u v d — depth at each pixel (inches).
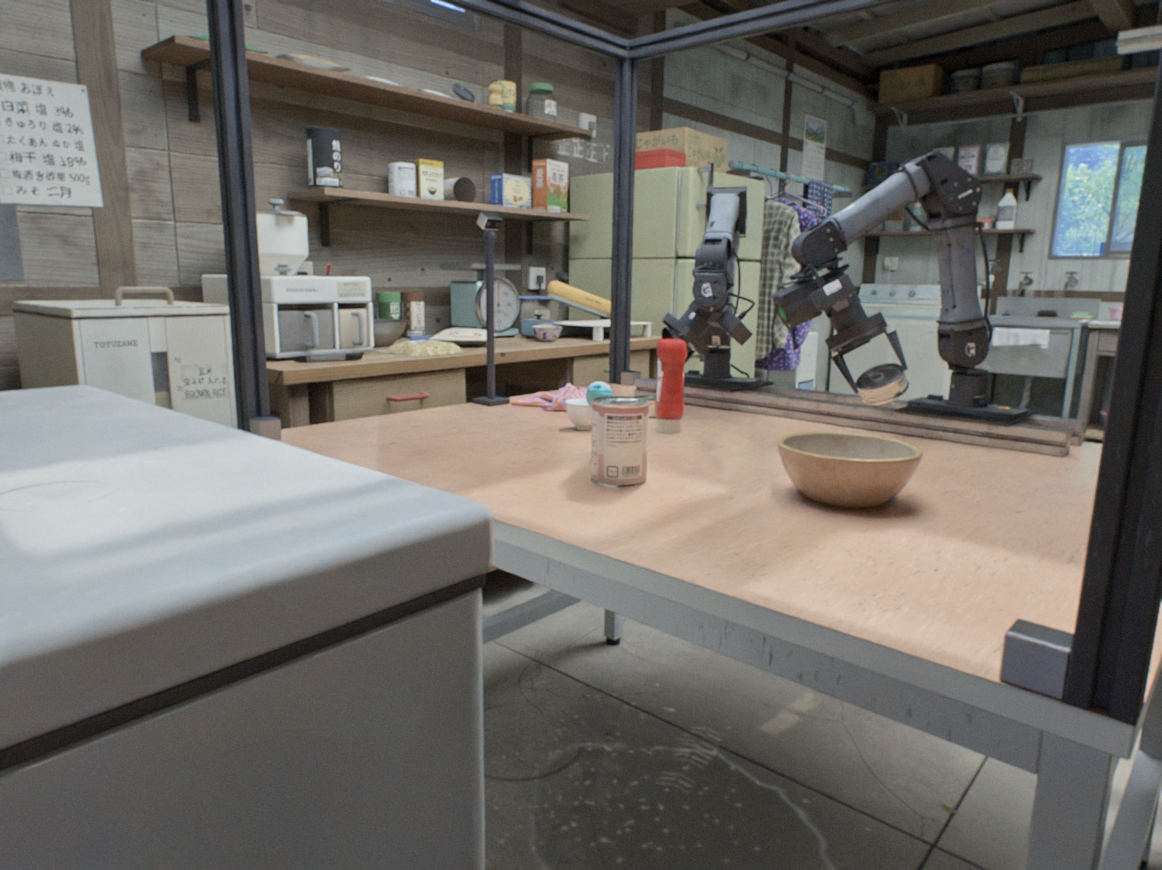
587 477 42.34
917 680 22.72
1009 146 190.43
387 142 98.46
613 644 84.46
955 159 198.90
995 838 55.97
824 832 56.34
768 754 65.52
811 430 56.46
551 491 39.48
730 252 62.85
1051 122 184.11
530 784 61.23
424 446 49.47
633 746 66.38
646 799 59.65
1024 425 50.87
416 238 103.83
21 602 15.41
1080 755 20.42
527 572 34.45
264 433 50.01
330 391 70.92
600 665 80.17
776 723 70.08
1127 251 178.80
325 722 19.15
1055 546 32.22
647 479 42.08
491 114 100.48
